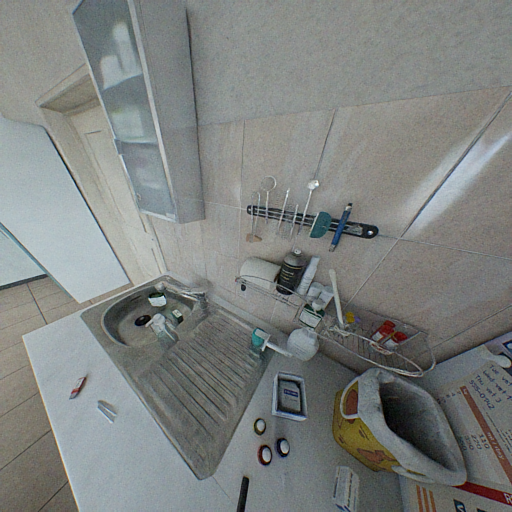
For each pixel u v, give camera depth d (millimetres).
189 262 809
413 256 296
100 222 1345
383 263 329
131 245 1555
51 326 587
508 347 255
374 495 314
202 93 372
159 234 843
